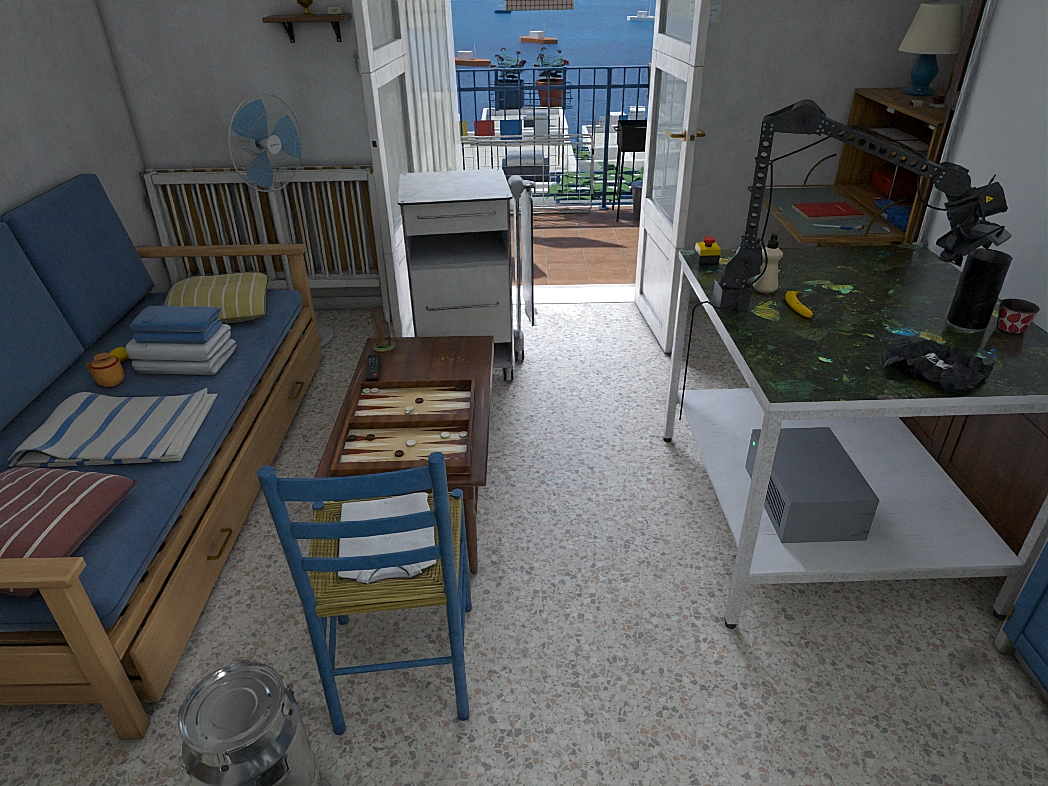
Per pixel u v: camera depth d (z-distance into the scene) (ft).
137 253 10.110
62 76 9.625
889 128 10.721
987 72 6.949
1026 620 6.059
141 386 8.201
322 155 11.634
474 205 9.194
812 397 5.441
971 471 7.716
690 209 12.162
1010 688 6.211
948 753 5.725
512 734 5.929
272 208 10.815
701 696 6.198
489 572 7.474
